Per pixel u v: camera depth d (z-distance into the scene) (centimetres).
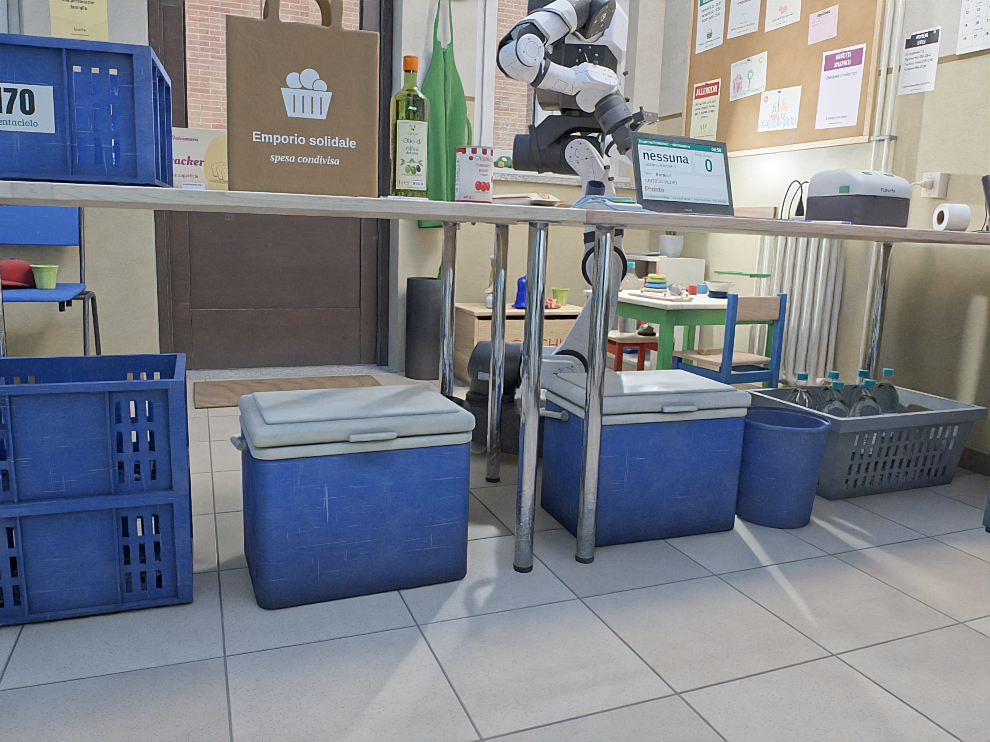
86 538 130.7
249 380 336.8
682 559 167.3
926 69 252.6
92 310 299.4
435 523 148.4
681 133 380.3
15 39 109.3
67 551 129.9
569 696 115.7
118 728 103.7
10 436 122.5
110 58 114.8
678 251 367.0
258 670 119.2
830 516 197.0
